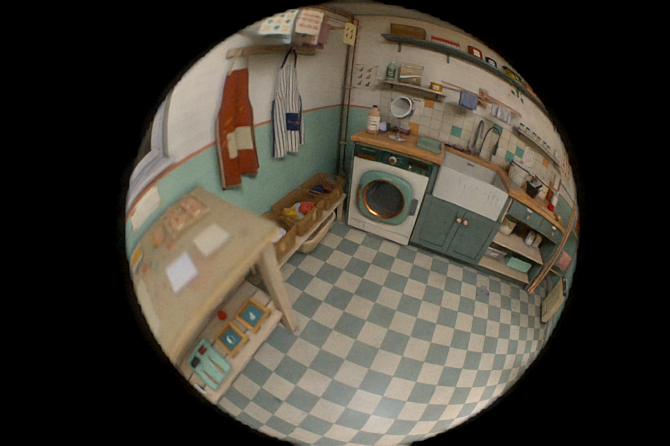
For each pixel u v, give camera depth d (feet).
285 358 3.362
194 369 1.669
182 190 2.420
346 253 5.827
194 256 1.653
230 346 2.504
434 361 3.456
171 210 1.908
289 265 5.298
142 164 1.426
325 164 6.928
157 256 1.487
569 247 3.437
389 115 5.833
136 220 1.396
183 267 1.477
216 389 1.619
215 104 2.292
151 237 1.670
